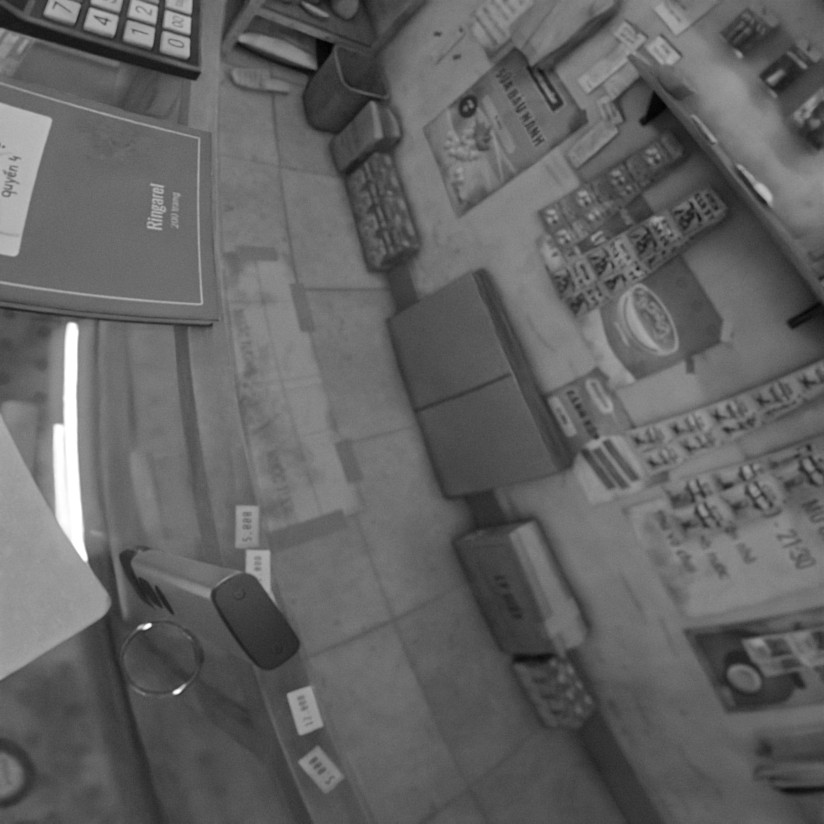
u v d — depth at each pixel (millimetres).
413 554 679
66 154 220
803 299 684
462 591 639
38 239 175
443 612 575
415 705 358
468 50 1556
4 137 195
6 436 89
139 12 336
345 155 1617
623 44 1170
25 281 155
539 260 1084
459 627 553
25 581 54
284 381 895
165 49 331
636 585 556
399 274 1360
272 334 979
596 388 847
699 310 796
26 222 175
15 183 184
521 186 1211
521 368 941
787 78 856
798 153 803
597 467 751
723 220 849
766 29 921
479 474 833
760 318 718
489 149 1332
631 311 882
